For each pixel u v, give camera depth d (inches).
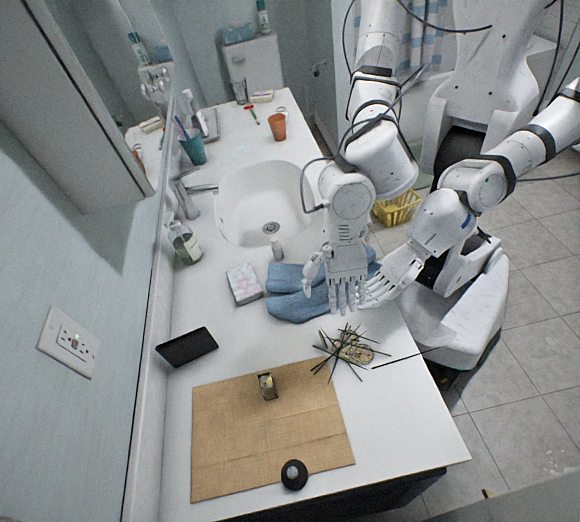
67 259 21.24
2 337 15.35
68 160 20.89
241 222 49.51
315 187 43.24
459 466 49.21
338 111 90.95
